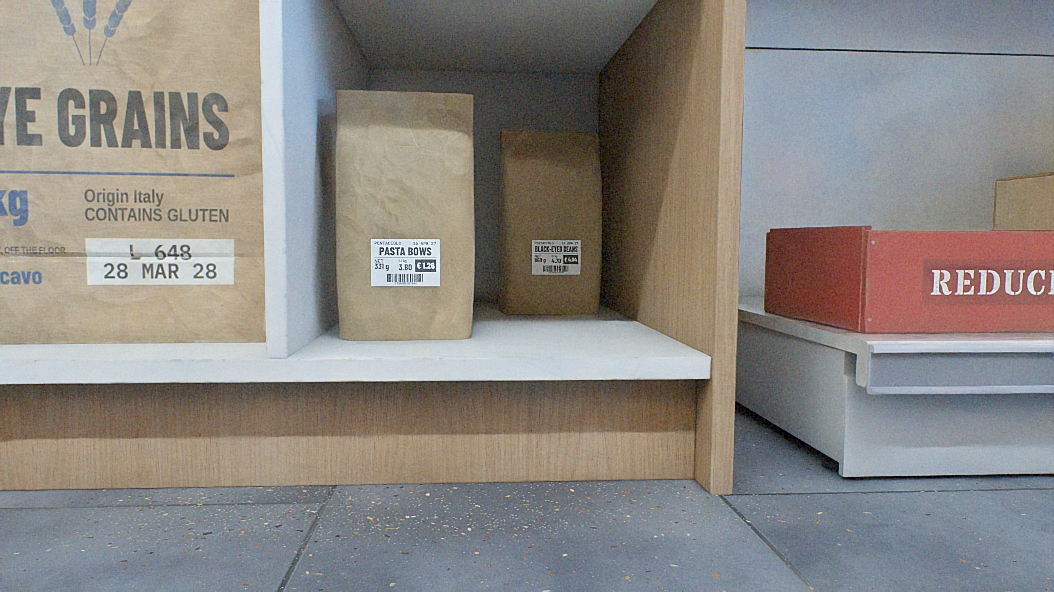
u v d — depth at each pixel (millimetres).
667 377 589
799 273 753
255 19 628
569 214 901
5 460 592
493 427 618
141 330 638
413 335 668
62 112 610
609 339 687
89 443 596
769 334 787
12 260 617
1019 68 1082
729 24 566
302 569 457
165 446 600
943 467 636
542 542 500
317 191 679
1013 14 1076
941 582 445
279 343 565
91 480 598
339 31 798
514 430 620
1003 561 475
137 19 613
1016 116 1088
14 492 591
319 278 689
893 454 632
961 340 601
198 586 434
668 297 717
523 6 774
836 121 1069
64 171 614
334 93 768
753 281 1078
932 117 1079
